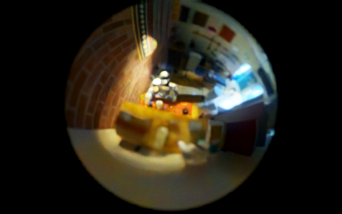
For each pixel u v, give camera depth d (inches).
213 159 8.90
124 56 12.66
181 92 81.54
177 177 4.60
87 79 3.66
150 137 13.36
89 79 4.23
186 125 15.20
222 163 5.96
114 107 15.83
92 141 3.32
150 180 3.28
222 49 59.44
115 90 14.82
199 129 14.32
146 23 8.24
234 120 19.78
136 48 15.92
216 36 40.42
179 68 96.30
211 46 66.40
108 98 12.37
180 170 6.44
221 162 6.49
